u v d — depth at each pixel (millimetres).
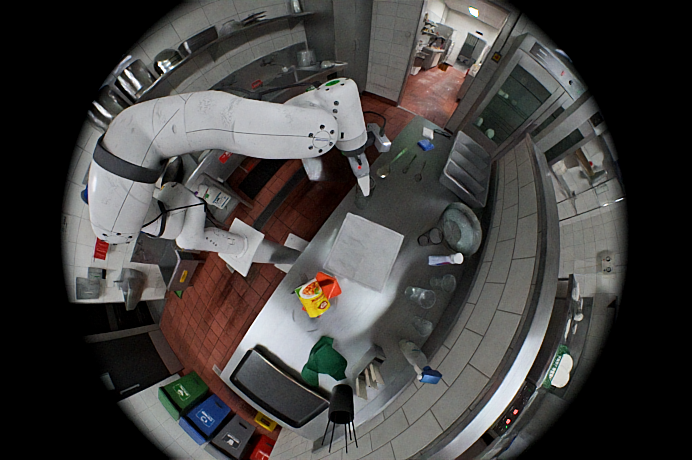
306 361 466
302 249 1437
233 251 507
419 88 2294
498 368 158
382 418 297
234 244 499
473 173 633
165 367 692
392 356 466
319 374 450
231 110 95
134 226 75
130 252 590
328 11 468
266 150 144
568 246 743
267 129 122
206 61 416
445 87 2453
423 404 248
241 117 103
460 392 194
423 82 2429
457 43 2135
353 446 222
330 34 752
